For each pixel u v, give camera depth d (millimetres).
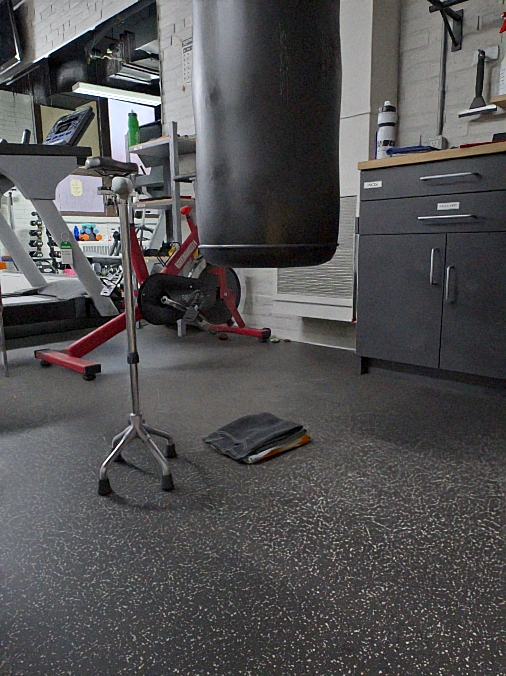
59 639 766
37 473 1327
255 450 1371
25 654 739
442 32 2173
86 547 998
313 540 1009
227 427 1506
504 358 1796
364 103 2238
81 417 1754
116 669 710
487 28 2076
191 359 2608
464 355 1894
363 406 1823
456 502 1147
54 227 3290
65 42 4298
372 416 1718
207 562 945
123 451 1459
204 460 1390
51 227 3279
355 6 2199
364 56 2205
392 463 1353
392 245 2029
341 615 806
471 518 1080
